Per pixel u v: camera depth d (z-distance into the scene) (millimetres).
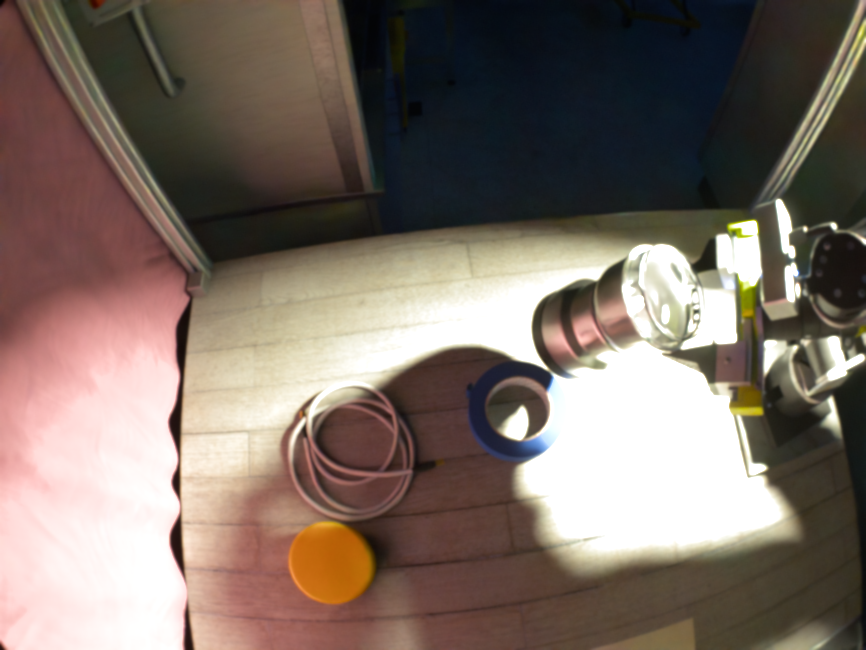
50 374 349
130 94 575
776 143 1236
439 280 689
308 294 687
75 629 280
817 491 518
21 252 314
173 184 777
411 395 617
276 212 893
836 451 540
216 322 673
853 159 878
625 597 491
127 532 443
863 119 789
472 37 2422
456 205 1861
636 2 2720
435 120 2088
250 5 497
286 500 561
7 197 289
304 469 578
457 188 1899
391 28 1698
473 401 583
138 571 419
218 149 724
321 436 597
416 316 666
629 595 491
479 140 2020
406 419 604
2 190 280
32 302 337
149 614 412
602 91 2184
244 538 538
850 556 461
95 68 508
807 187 1124
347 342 652
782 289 278
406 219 1839
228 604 497
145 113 618
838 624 413
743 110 1380
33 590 239
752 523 513
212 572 516
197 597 499
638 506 541
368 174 831
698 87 2243
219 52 555
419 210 1856
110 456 440
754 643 433
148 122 636
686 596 482
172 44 520
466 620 492
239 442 594
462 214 1840
